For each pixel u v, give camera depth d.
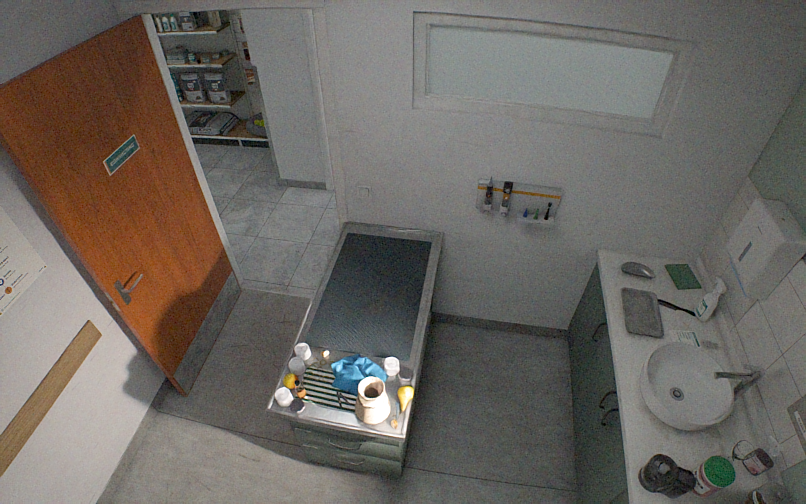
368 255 2.430
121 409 2.318
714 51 1.578
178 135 2.352
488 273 2.742
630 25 1.589
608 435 1.891
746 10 1.447
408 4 1.706
